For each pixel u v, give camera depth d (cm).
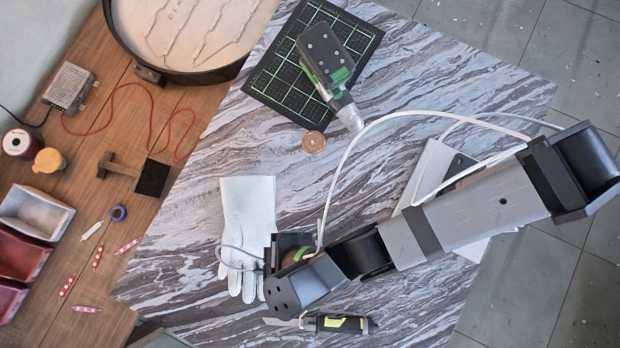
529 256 159.5
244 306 76.0
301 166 80.9
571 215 33.2
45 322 110.2
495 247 160.4
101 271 112.5
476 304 156.5
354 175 80.3
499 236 161.2
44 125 120.9
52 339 109.3
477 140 81.2
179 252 78.1
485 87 83.3
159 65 119.6
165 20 122.3
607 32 176.8
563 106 170.9
